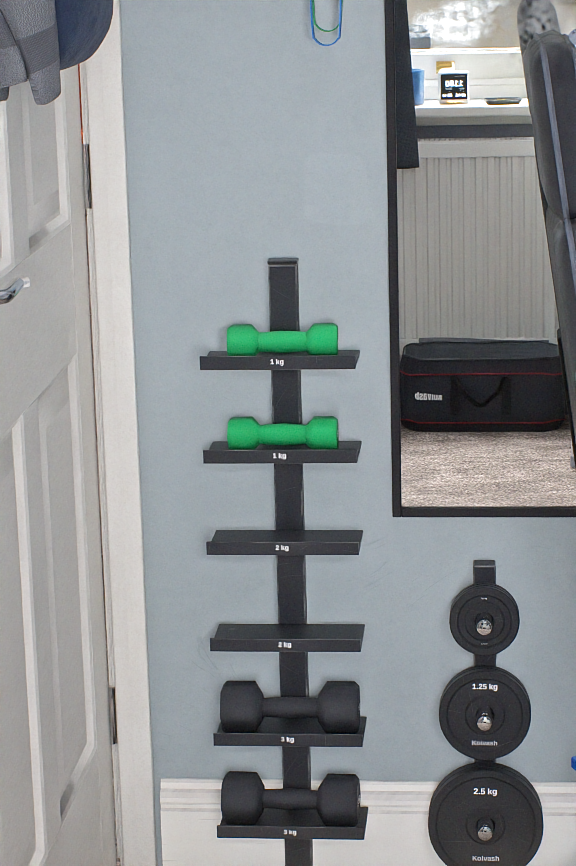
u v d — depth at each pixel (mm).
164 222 3088
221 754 3271
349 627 3137
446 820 3152
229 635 3117
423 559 3171
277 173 3057
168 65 3035
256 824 3164
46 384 2822
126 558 3197
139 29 3027
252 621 3217
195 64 3032
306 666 3174
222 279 3100
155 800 3298
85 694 3137
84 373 3082
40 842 2805
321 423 3015
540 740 3221
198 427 3155
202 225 3084
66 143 2963
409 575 3179
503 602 3075
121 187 3068
